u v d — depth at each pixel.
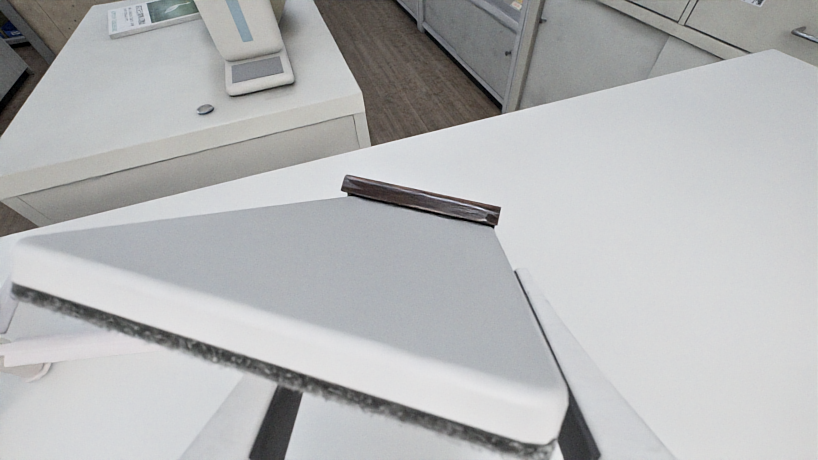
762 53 0.552
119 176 0.412
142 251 0.054
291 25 0.586
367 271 0.067
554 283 0.309
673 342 0.271
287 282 0.054
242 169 0.464
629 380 0.255
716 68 0.530
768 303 0.287
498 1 1.685
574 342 0.073
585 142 0.432
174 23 0.615
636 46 1.101
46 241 0.051
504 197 0.379
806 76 0.503
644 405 0.244
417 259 0.083
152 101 0.446
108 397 0.266
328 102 0.431
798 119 0.440
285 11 0.630
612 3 1.108
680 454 0.225
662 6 0.967
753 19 0.789
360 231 0.102
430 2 2.468
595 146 0.426
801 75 0.505
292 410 0.071
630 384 0.253
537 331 0.055
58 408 0.263
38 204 0.404
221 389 0.265
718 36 0.863
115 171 0.402
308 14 0.615
